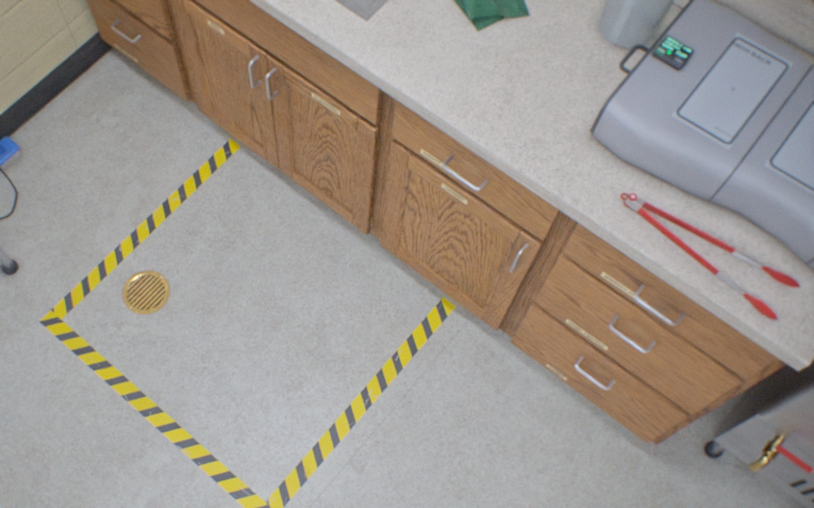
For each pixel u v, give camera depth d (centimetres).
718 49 159.9
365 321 251.2
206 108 262.5
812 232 147.1
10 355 250.5
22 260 262.8
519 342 230.8
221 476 234.3
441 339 248.2
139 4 238.9
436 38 177.9
